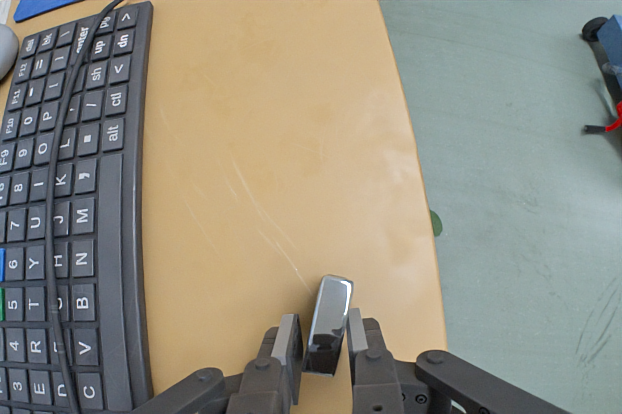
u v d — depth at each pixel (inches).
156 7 9.66
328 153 7.83
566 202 34.52
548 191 35.11
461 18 42.21
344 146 7.84
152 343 7.12
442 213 35.88
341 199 7.54
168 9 9.57
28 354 6.64
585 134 36.28
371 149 7.76
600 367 29.15
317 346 4.70
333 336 4.70
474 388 2.99
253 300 7.17
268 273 7.29
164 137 8.37
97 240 7.33
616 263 31.87
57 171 7.70
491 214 35.25
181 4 9.56
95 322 6.84
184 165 8.11
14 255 7.17
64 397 6.28
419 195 7.39
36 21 10.40
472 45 40.92
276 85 8.43
